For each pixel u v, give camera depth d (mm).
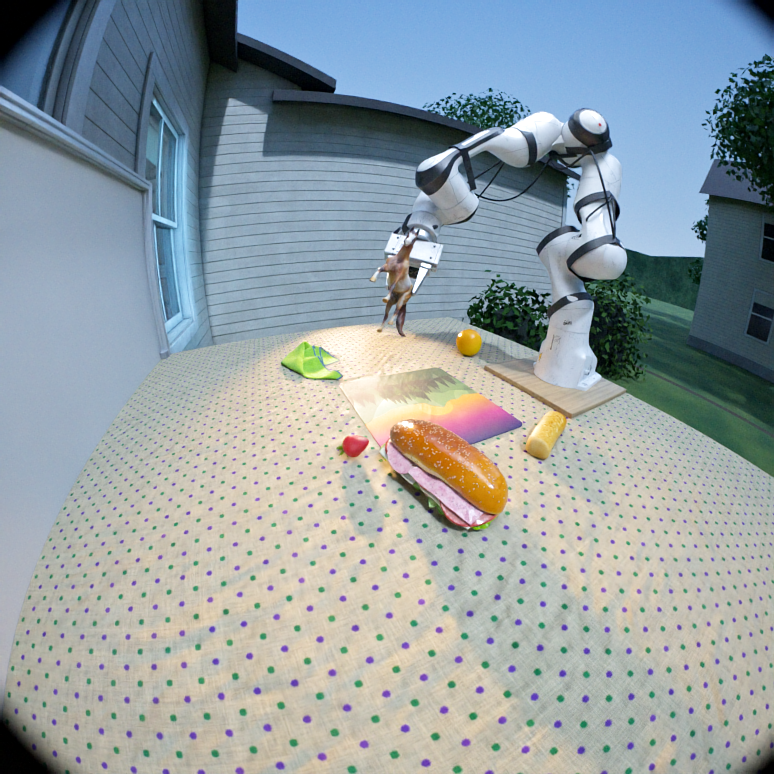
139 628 161
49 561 168
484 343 1048
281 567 273
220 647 176
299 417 561
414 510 364
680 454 438
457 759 108
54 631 101
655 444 476
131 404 567
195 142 1621
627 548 279
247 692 144
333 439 501
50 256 254
